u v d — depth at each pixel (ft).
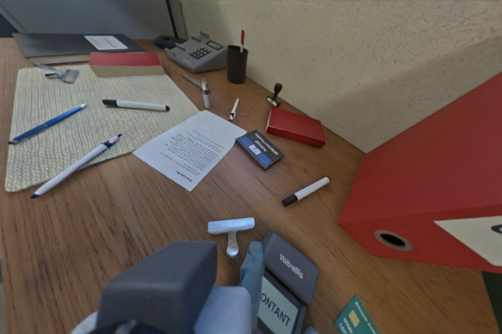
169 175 0.687
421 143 0.646
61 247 0.448
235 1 1.324
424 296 0.588
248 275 0.298
